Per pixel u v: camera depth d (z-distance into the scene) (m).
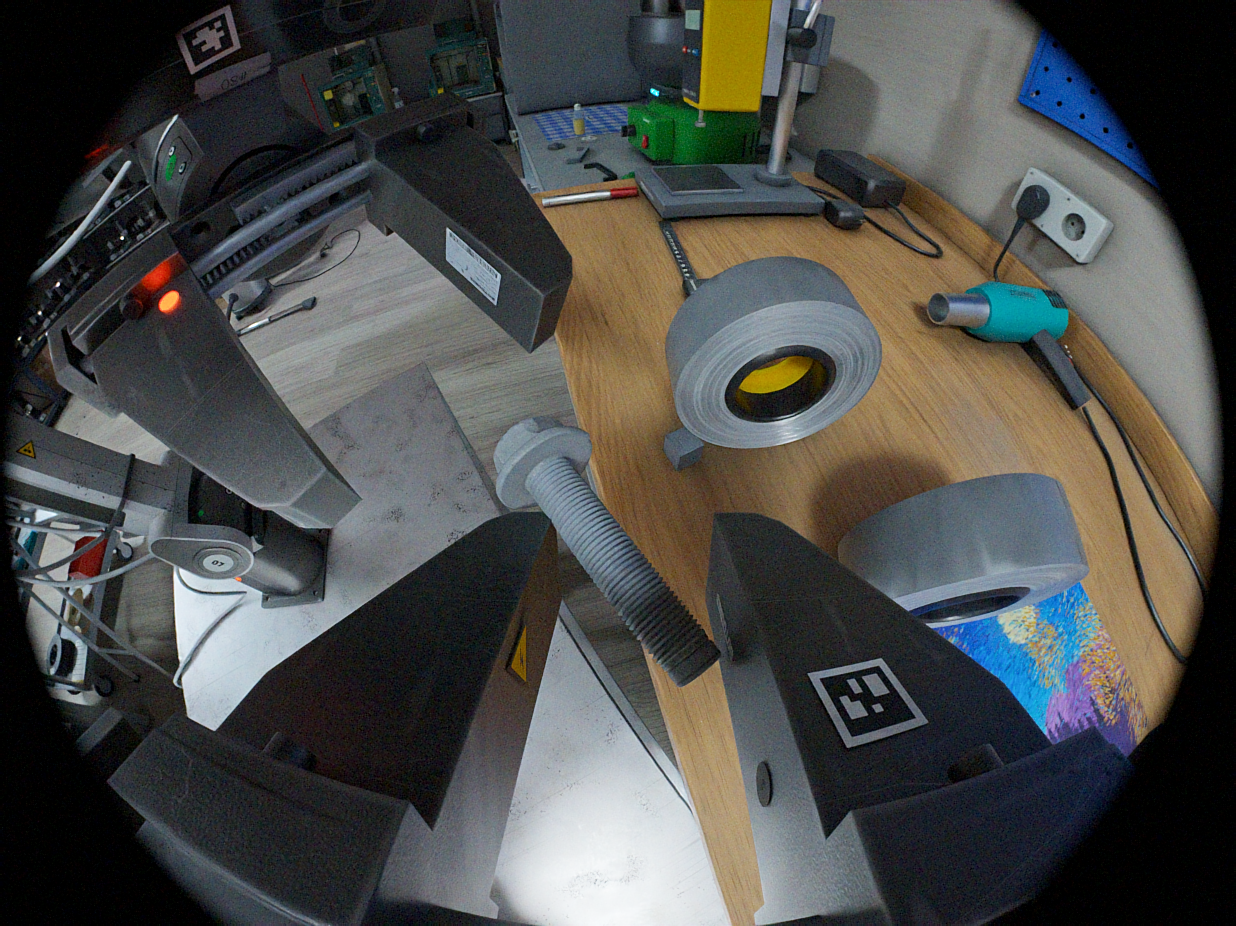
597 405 0.330
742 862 0.160
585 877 0.222
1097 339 0.313
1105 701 0.157
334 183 0.088
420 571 0.071
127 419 1.690
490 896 0.210
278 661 0.309
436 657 0.050
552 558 0.091
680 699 0.215
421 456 0.431
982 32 0.269
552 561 0.091
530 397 1.517
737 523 0.087
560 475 0.091
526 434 0.092
